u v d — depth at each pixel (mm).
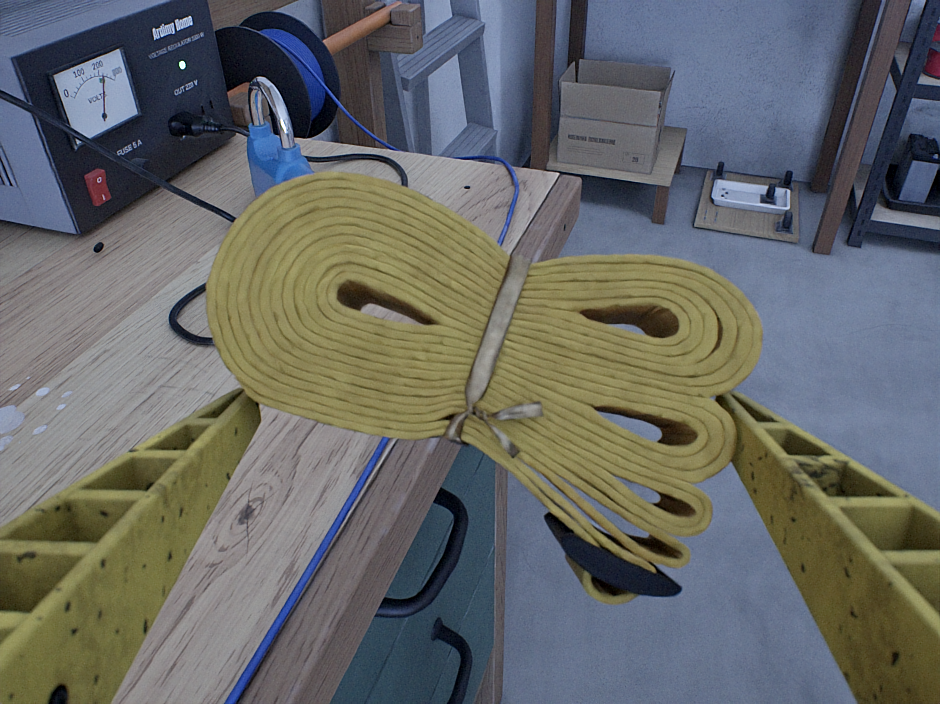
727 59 2434
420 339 128
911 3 2155
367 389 127
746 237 2269
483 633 865
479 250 130
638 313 139
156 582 97
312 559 303
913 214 2172
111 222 552
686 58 2478
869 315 1928
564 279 129
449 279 129
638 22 2463
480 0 1956
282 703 258
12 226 550
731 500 1437
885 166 2046
